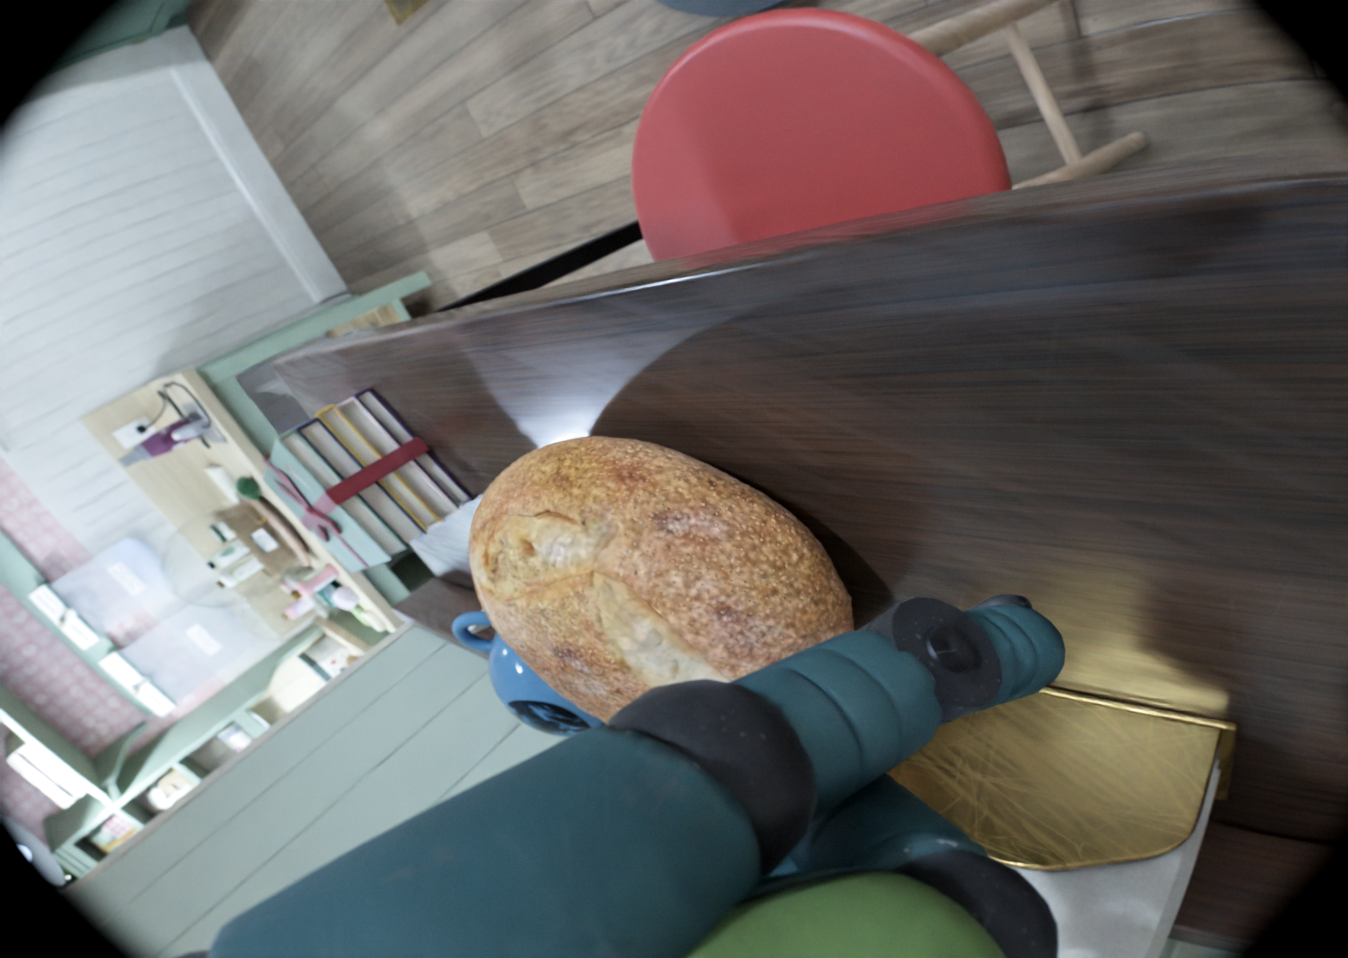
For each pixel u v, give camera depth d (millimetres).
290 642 2407
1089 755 237
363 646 2183
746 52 451
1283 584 181
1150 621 220
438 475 502
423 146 1706
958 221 177
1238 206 133
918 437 229
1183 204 140
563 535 262
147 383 2058
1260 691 208
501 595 299
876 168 459
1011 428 205
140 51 1877
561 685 306
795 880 51
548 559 266
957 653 81
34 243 1769
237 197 2190
